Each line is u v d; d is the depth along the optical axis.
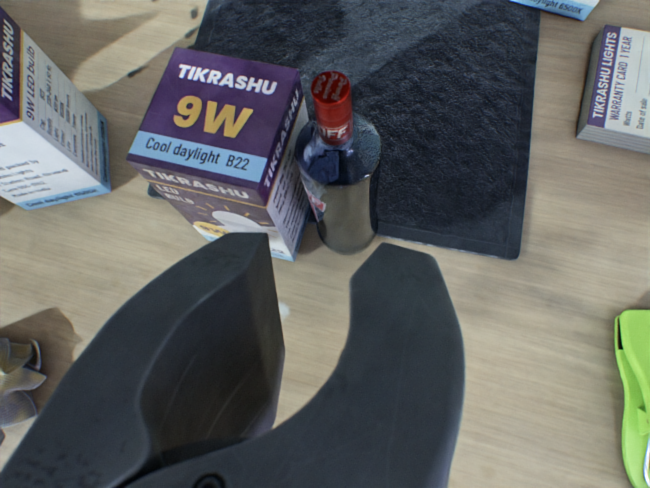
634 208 0.311
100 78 0.380
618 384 0.278
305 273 0.315
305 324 0.305
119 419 0.083
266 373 0.150
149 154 0.212
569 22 0.360
